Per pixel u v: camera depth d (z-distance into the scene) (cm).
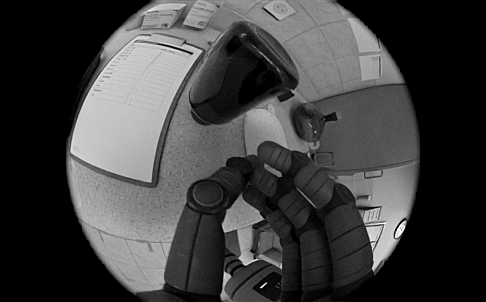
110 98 6.3
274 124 29.4
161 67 12.1
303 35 20.9
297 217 8.8
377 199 47.8
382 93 18.9
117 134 8.1
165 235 11.2
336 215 5.1
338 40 14.5
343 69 28.8
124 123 8.9
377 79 16.8
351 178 83.4
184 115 15.8
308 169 8.4
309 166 8.6
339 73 33.0
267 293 18.3
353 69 24.7
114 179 7.6
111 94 6.2
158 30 8.7
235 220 19.7
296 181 9.1
